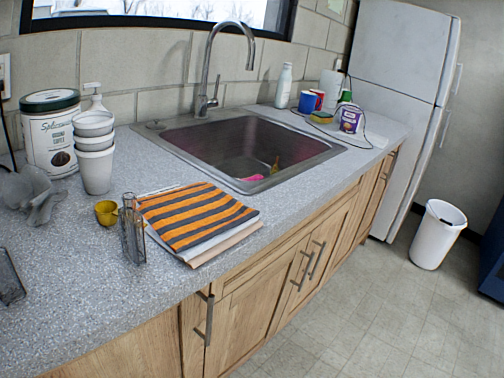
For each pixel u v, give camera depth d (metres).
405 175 1.794
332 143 1.002
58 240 0.389
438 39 1.402
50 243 0.378
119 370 0.414
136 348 0.430
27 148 0.495
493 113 1.822
